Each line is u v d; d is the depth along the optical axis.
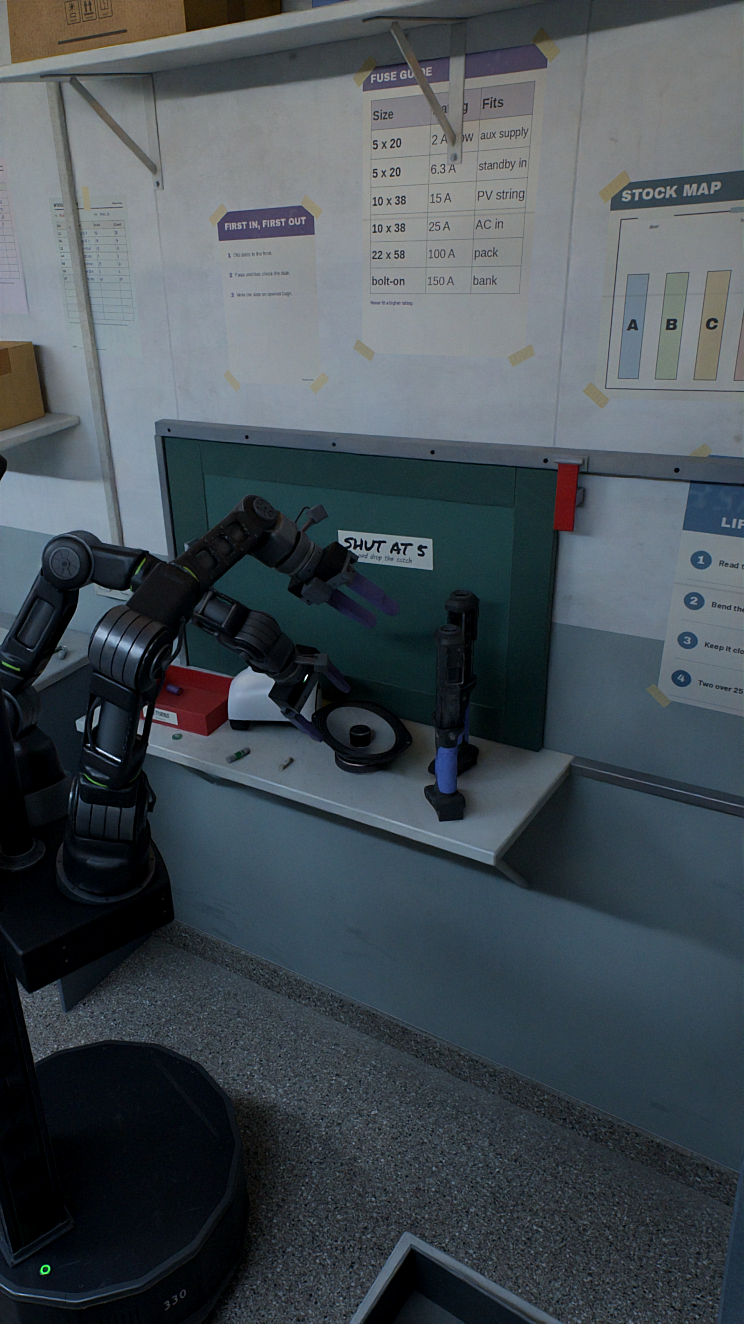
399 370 1.844
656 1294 2.023
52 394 2.384
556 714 1.939
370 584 1.605
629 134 1.495
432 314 1.766
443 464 1.833
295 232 1.857
